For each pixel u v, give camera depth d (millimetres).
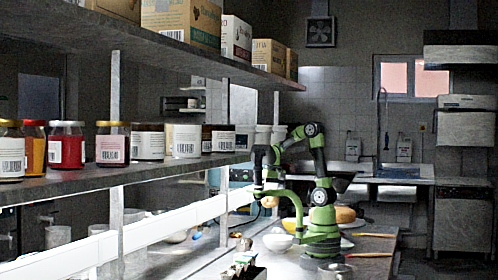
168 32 1883
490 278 5584
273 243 2552
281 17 7596
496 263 6222
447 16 6946
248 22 6642
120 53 1680
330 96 7421
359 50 7299
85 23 1225
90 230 2108
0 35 4081
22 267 1274
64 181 1155
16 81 5688
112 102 1690
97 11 1297
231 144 2361
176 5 1870
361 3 7270
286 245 2558
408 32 7102
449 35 6319
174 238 2700
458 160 6868
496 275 5695
